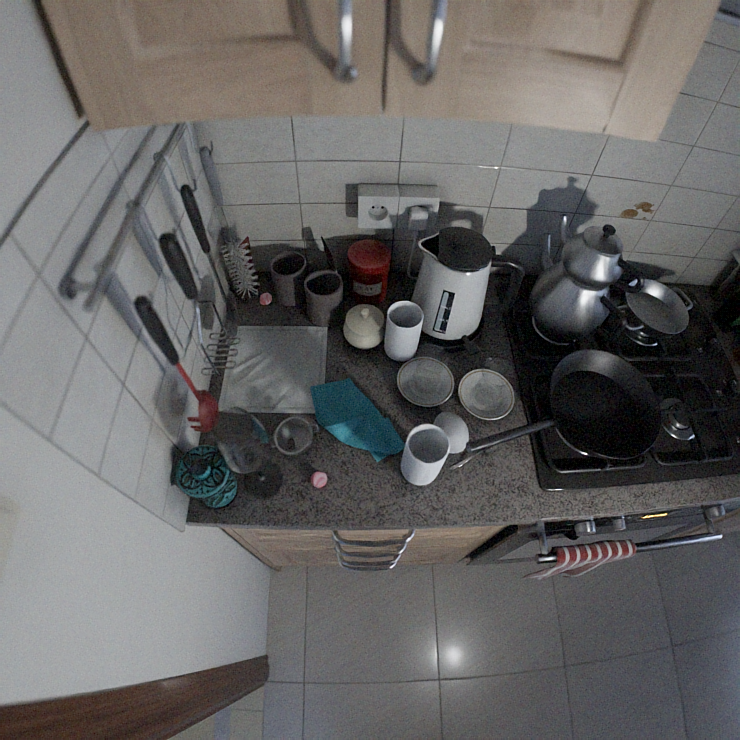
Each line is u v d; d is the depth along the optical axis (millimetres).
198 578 776
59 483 392
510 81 373
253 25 335
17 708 275
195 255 775
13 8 275
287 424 826
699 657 1284
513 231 943
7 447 322
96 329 457
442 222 926
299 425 810
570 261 778
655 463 782
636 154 762
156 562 604
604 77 362
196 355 792
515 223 924
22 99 312
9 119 301
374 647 1352
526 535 880
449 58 357
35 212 342
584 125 407
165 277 646
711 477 769
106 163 455
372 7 320
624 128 405
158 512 609
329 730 1201
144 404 579
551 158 785
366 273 903
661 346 892
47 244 364
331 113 404
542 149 769
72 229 402
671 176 797
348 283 1027
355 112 404
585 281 774
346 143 767
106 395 479
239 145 762
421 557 1234
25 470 343
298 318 967
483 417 823
